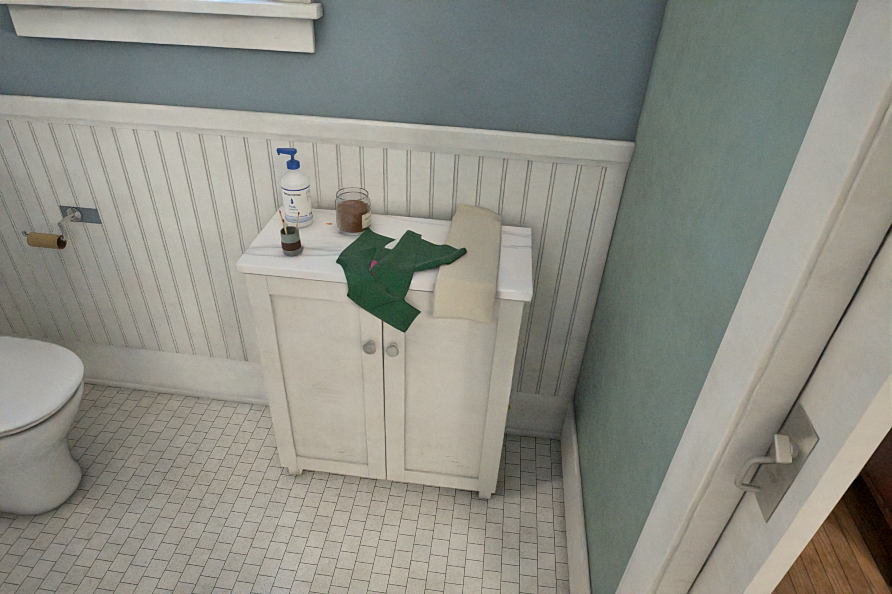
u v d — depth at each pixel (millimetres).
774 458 706
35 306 1989
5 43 1467
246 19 1354
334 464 1760
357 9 1330
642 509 1065
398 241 1481
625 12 1269
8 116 1578
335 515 1746
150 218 1723
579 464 1712
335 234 1497
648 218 1231
